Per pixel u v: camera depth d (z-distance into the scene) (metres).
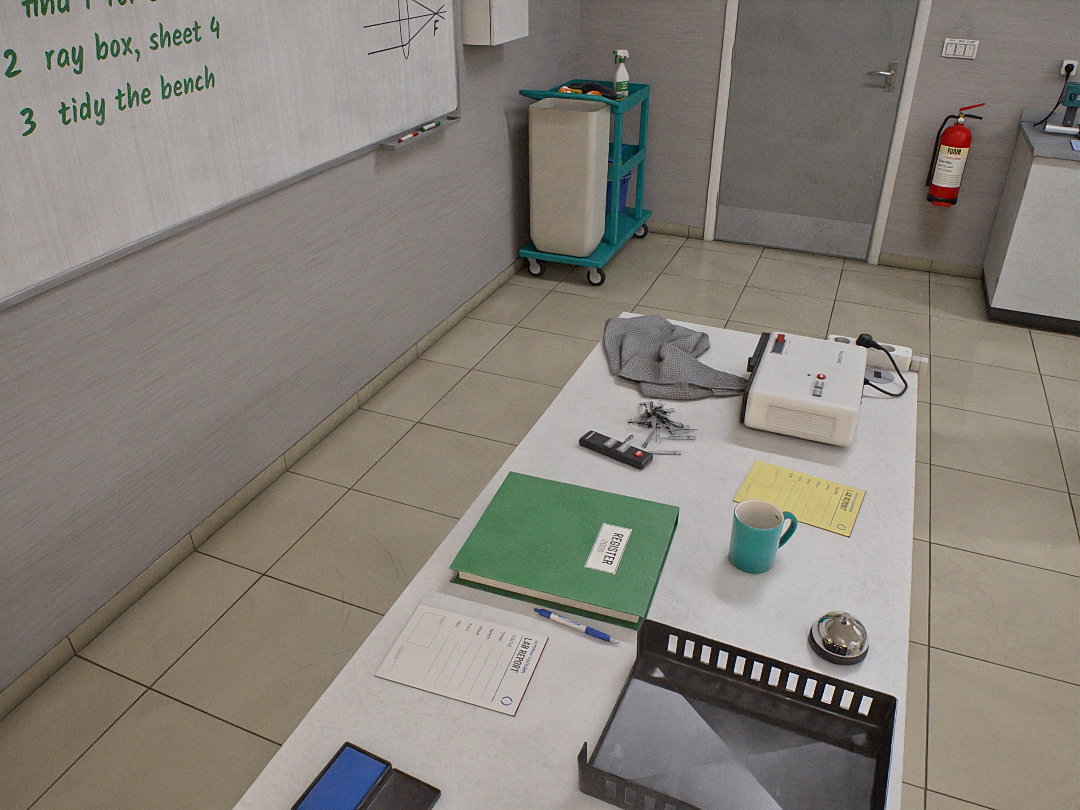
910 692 2.015
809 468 1.567
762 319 3.907
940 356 3.583
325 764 1.014
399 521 2.602
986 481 2.780
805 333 3.780
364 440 3.003
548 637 1.196
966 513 2.629
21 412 1.841
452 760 1.021
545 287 4.237
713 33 4.302
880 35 4.002
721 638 1.197
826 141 4.344
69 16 1.730
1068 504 2.666
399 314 3.359
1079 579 2.356
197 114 2.130
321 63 2.553
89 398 2.012
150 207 2.051
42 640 2.013
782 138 4.426
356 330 3.085
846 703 1.093
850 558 1.345
